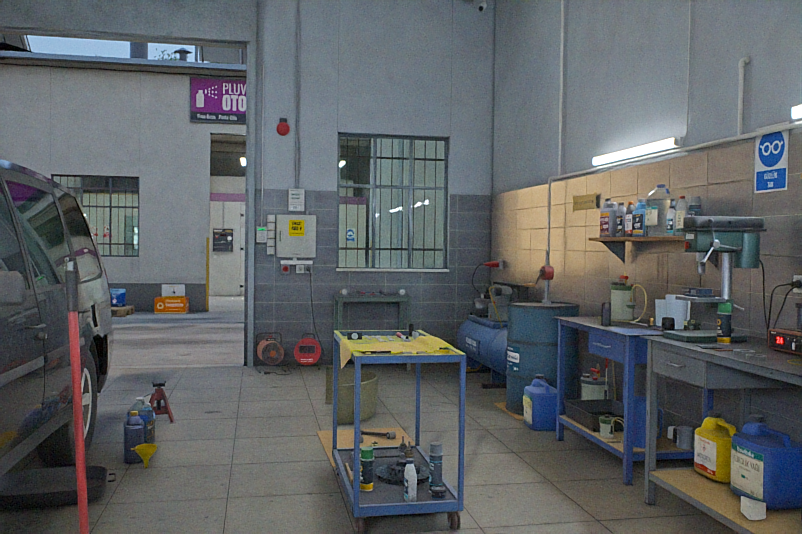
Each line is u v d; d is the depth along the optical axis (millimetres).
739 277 4112
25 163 13648
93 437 5008
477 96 8449
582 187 6115
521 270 7511
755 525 3094
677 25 4767
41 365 3333
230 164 22909
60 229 4251
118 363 8066
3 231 3359
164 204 14134
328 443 4920
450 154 8405
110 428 5255
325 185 8143
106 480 3876
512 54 7875
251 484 4075
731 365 3170
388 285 8292
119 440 4941
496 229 8311
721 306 3593
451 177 8413
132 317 12997
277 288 8058
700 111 4510
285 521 3539
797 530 3045
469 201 8448
